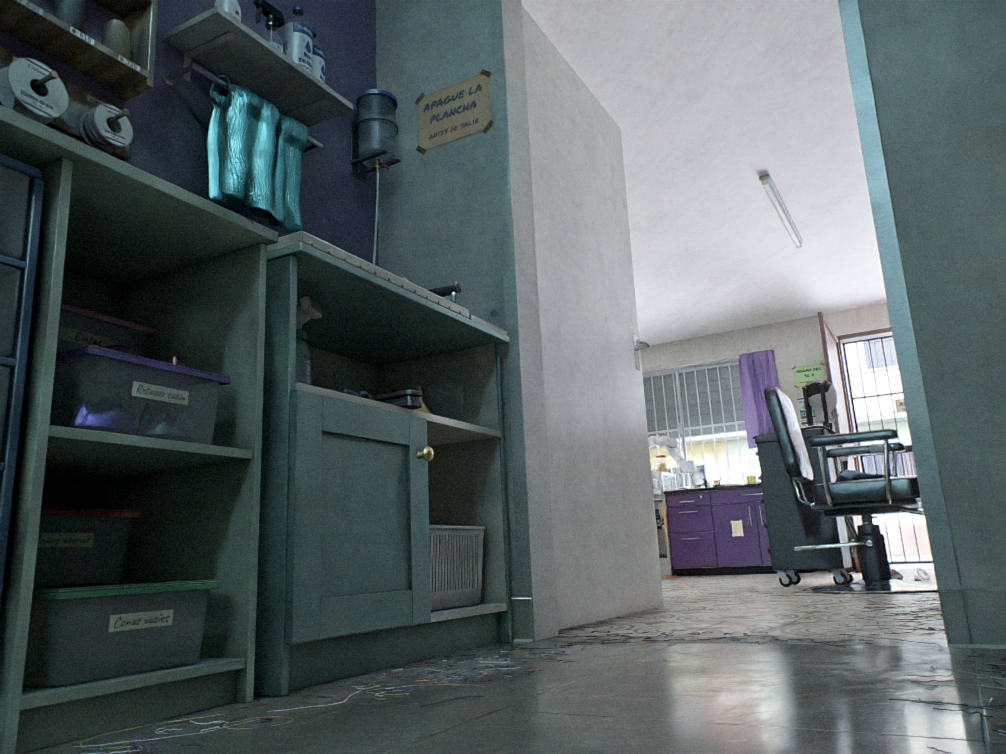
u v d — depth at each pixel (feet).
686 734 3.039
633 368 10.349
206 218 4.550
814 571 22.747
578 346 8.789
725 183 15.606
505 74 8.047
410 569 5.570
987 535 5.312
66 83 5.453
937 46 6.051
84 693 3.542
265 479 4.802
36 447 3.503
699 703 3.645
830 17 10.913
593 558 8.237
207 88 6.658
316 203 7.664
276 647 4.513
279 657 4.489
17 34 5.224
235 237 4.822
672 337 26.520
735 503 23.185
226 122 6.320
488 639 6.600
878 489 11.619
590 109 10.439
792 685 4.026
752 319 24.890
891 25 6.248
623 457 9.497
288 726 3.569
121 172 4.011
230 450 4.463
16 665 3.299
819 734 2.960
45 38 5.270
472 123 8.143
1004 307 5.509
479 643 6.470
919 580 14.580
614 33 10.992
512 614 6.872
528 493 7.057
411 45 8.784
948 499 5.457
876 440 11.590
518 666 5.182
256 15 6.872
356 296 5.902
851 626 6.808
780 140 14.082
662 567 24.183
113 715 3.711
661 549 25.854
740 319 24.827
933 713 3.257
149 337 5.272
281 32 7.615
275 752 3.072
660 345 27.184
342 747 3.092
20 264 3.611
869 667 4.525
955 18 6.027
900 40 6.193
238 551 4.512
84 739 3.555
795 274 20.989
